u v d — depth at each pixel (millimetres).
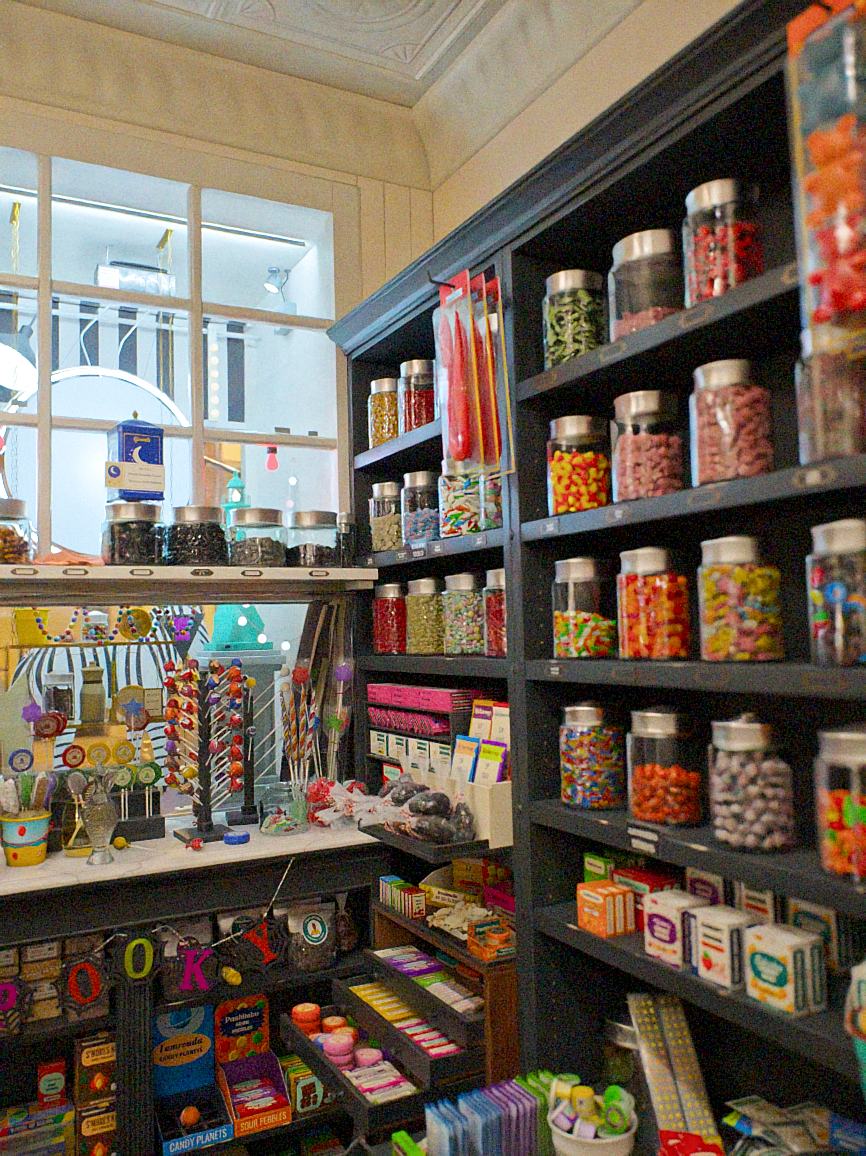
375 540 2710
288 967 2520
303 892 2446
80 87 2523
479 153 2802
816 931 1464
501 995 1999
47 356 2467
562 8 2325
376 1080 2031
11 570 2205
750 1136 1624
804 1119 1646
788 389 1773
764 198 1827
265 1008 2580
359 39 2540
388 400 2710
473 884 2539
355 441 2826
